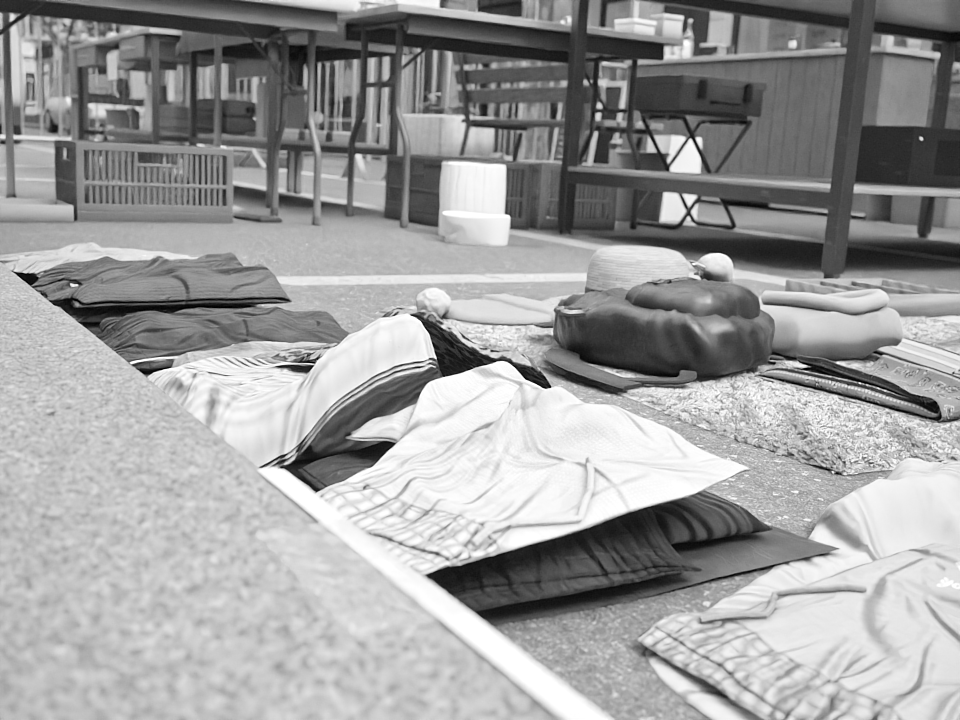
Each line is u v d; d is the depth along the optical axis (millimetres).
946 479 896
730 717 574
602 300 1484
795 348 1577
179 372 959
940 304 2158
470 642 368
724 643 637
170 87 7293
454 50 4233
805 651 637
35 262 1878
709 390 1349
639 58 4076
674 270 1939
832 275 2759
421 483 739
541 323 1657
